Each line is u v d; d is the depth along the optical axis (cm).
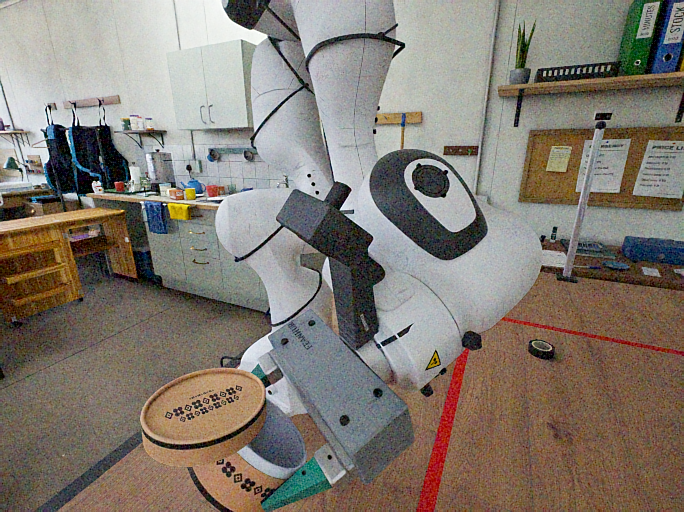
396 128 238.9
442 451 51.4
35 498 132.8
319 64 36.1
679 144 175.9
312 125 51.9
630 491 45.3
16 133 470.9
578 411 59.0
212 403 21.5
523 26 191.5
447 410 59.4
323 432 21.8
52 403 182.3
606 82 161.9
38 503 131.0
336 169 40.8
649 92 176.3
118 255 343.3
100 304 297.2
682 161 177.0
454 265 26.6
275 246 49.7
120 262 345.4
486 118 212.6
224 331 252.1
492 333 83.6
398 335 23.3
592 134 190.6
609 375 68.1
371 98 39.4
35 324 264.2
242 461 19.5
